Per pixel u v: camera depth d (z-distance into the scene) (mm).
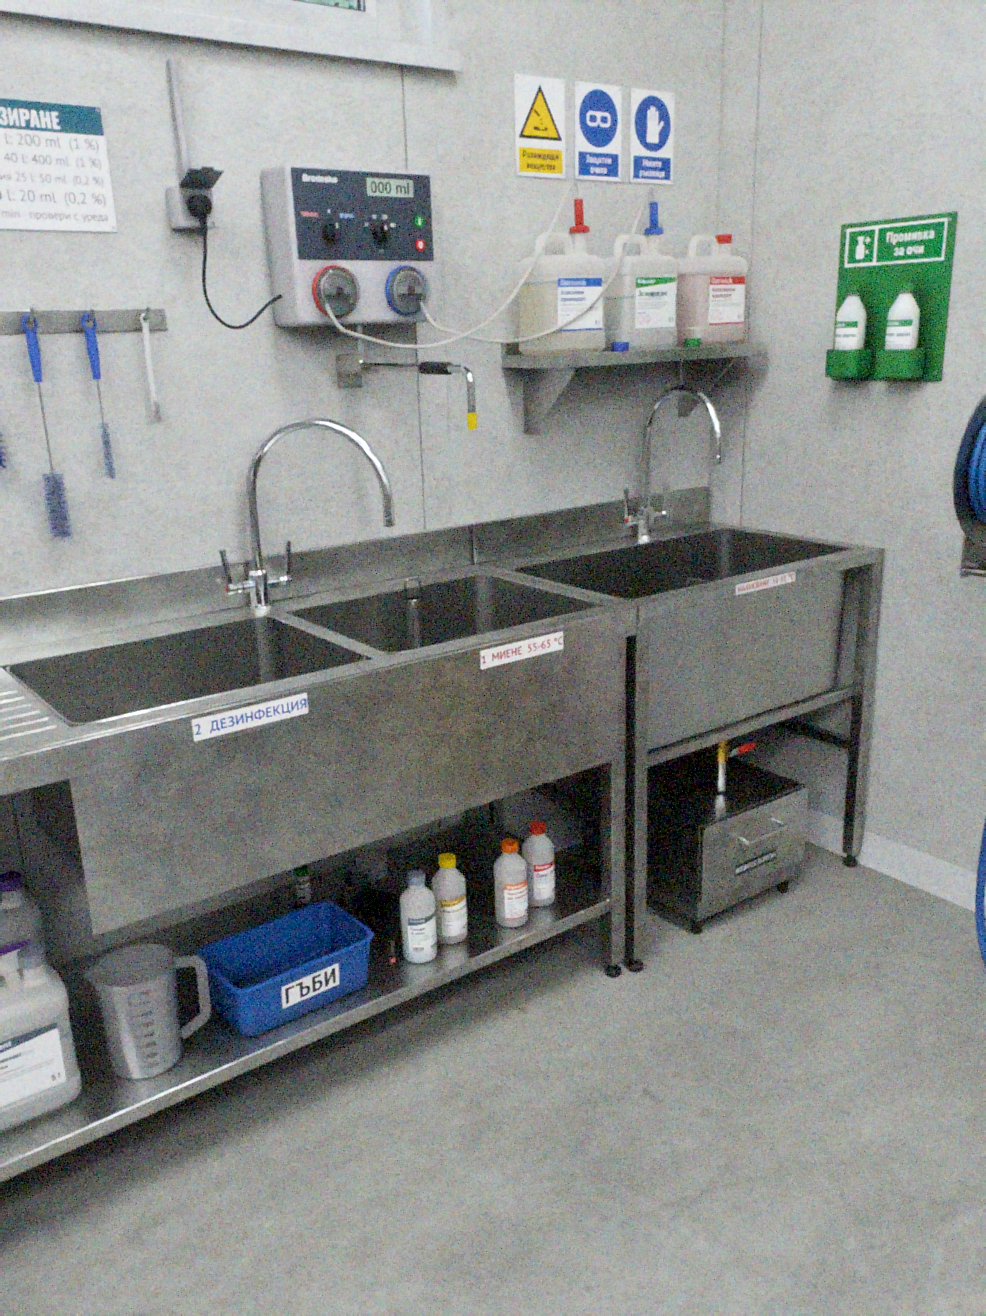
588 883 2534
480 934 2338
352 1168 1982
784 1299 1697
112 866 1723
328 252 2211
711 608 2484
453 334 2562
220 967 2147
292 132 2236
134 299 2123
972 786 2701
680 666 2468
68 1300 1740
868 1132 2030
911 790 2843
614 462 2948
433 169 2440
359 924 2180
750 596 2555
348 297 2261
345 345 2406
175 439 2229
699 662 2503
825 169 2689
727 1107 2102
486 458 2695
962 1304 1684
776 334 2896
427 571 2640
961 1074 2176
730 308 2833
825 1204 1872
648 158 2785
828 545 2811
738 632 2560
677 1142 2018
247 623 2274
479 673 2058
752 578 2476
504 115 2517
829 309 2755
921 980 2479
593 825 2897
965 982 2468
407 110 2374
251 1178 1968
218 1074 1945
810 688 2779
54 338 2054
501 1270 1762
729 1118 2073
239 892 2549
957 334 2504
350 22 2378
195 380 2227
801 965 2547
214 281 2206
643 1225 1839
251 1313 1703
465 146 2475
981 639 2604
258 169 2211
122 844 1724
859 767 2896
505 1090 2166
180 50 2078
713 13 2813
